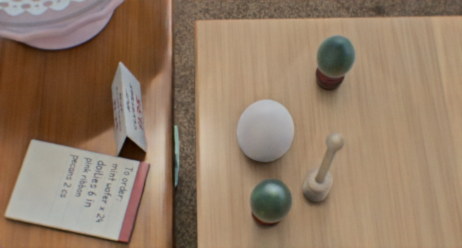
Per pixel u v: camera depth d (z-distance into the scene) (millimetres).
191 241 1356
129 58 653
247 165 573
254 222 554
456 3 1603
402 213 563
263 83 604
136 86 631
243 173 570
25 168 600
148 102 636
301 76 608
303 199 564
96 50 655
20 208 585
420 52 623
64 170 600
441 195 570
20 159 609
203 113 590
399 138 589
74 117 627
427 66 618
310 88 604
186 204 1386
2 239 581
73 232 585
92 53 653
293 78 607
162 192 603
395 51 622
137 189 596
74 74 644
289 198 510
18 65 645
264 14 1569
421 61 619
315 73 598
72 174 599
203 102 594
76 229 580
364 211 562
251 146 538
